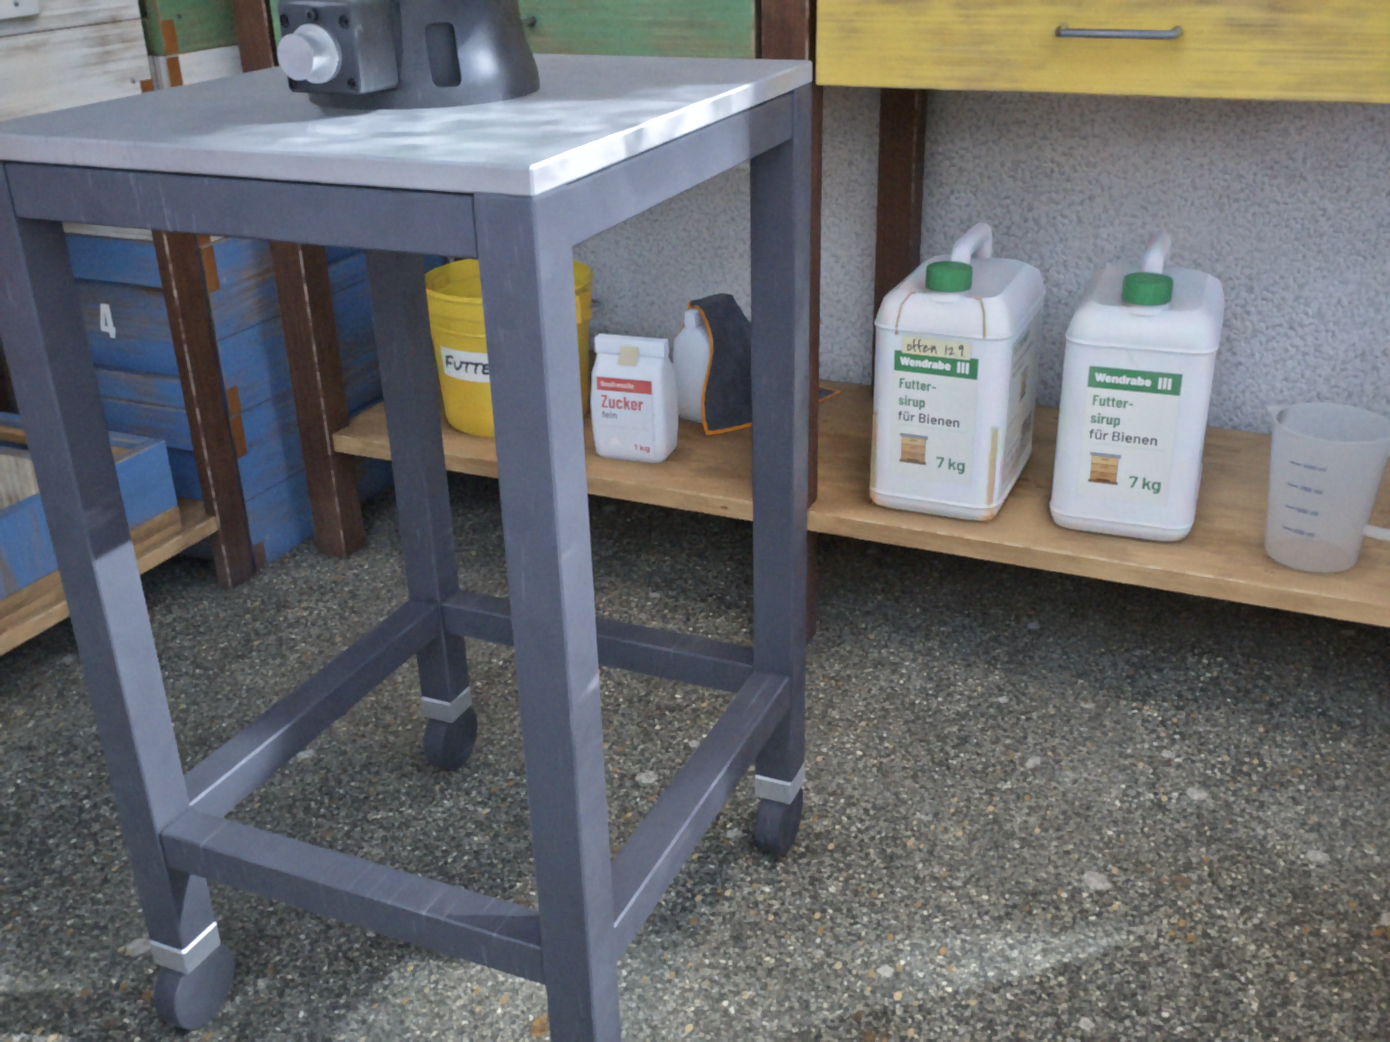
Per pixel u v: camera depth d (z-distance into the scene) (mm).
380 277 1245
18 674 1679
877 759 1471
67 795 1451
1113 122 1731
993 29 1299
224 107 906
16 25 1441
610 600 1809
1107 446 1477
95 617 979
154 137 805
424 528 1343
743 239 2005
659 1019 1145
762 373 1127
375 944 1235
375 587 1860
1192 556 1474
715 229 2017
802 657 1256
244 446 1850
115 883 1321
